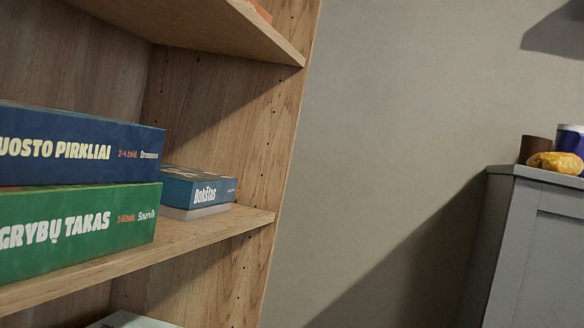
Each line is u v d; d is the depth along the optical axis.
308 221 1.716
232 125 1.186
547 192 1.122
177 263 1.224
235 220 0.960
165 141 1.221
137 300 1.249
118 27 1.072
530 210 1.131
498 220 1.240
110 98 1.102
